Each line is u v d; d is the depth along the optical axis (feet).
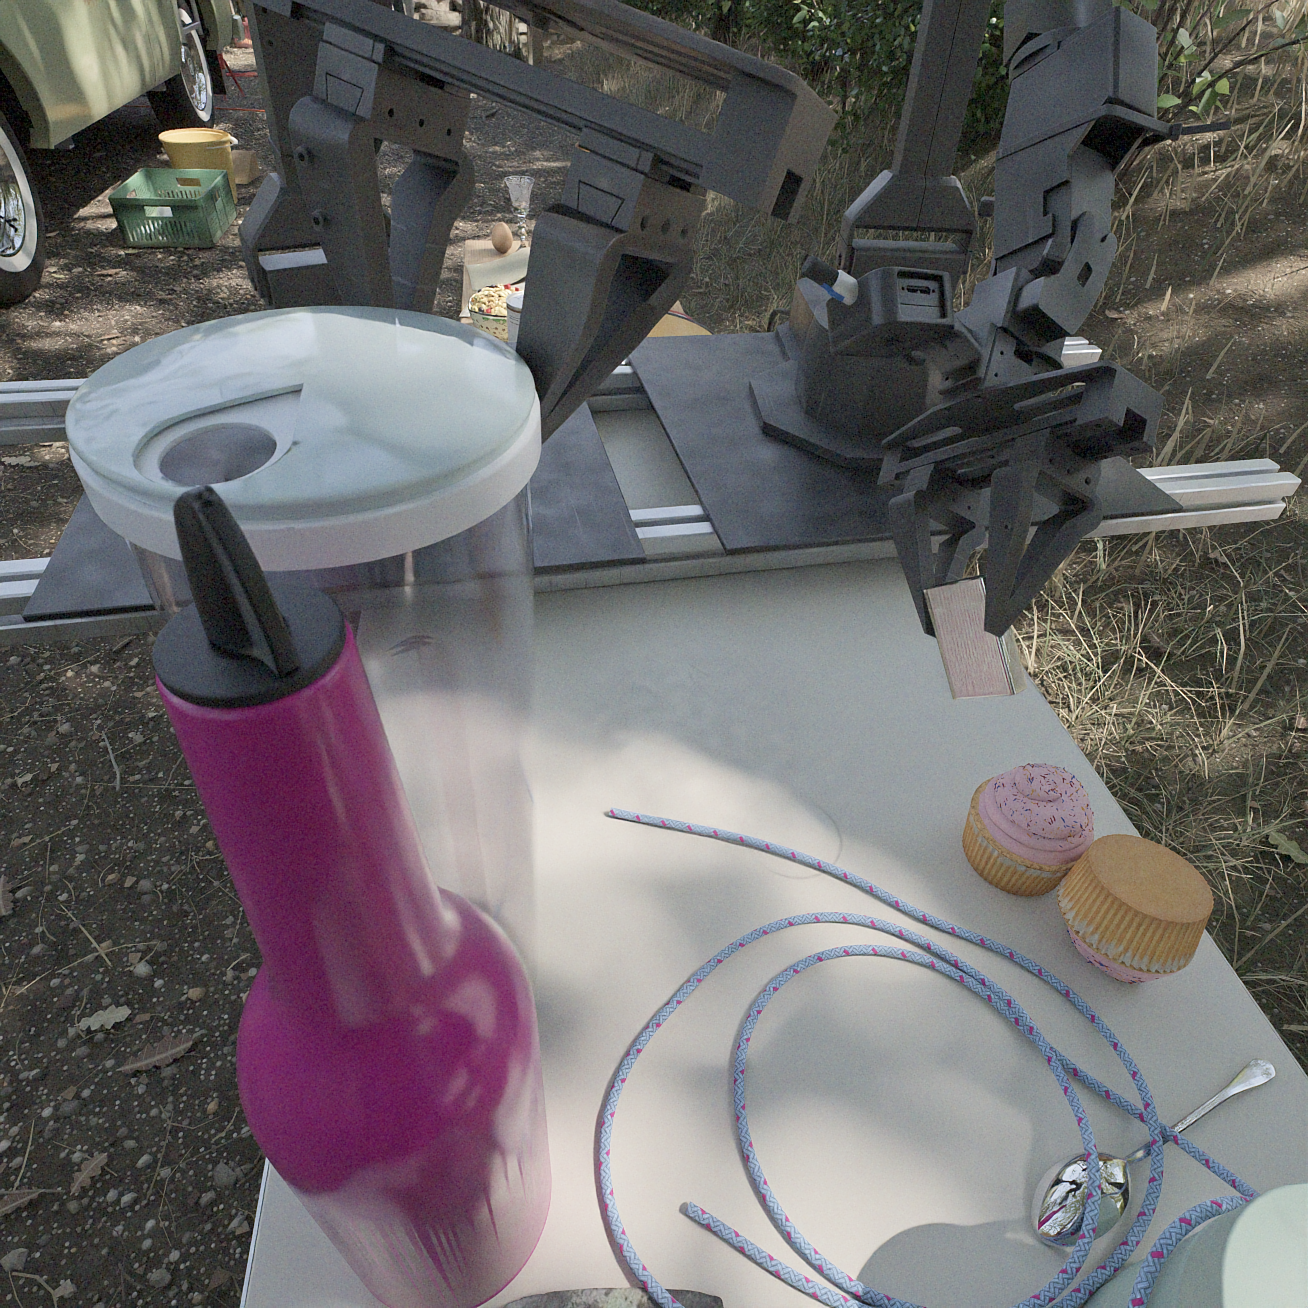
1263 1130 1.173
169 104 13.542
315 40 1.564
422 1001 0.612
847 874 1.431
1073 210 1.376
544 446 2.214
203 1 14.299
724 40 15.105
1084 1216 1.033
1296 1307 0.723
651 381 2.552
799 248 8.641
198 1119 3.131
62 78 9.324
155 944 3.622
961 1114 1.168
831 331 1.329
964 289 6.875
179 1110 3.149
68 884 3.810
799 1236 1.036
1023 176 1.439
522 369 0.681
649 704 1.734
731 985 1.290
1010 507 1.249
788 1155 1.117
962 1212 1.079
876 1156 1.122
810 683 1.808
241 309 9.014
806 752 1.658
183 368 0.633
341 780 0.455
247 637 0.407
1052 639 4.710
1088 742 4.272
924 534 1.445
